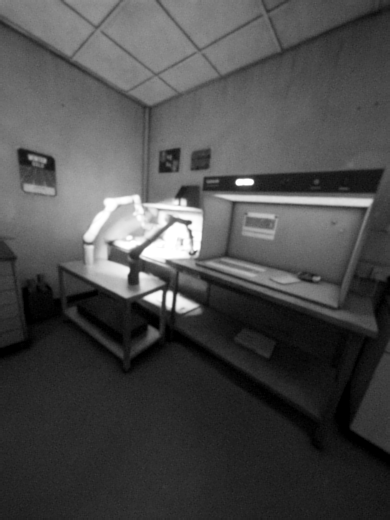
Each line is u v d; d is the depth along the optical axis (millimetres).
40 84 1801
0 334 1484
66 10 1406
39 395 1275
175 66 1817
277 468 1032
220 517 843
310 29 1350
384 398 1052
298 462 1069
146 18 1400
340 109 1370
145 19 1408
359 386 1249
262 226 1761
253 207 1790
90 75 2071
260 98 1700
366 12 1208
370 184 882
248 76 1738
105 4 1334
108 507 836
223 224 1862
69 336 1857
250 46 1533
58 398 1269
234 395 1430
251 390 1488
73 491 871
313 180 1021
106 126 2311
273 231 1704
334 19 1268
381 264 1348
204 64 1768
